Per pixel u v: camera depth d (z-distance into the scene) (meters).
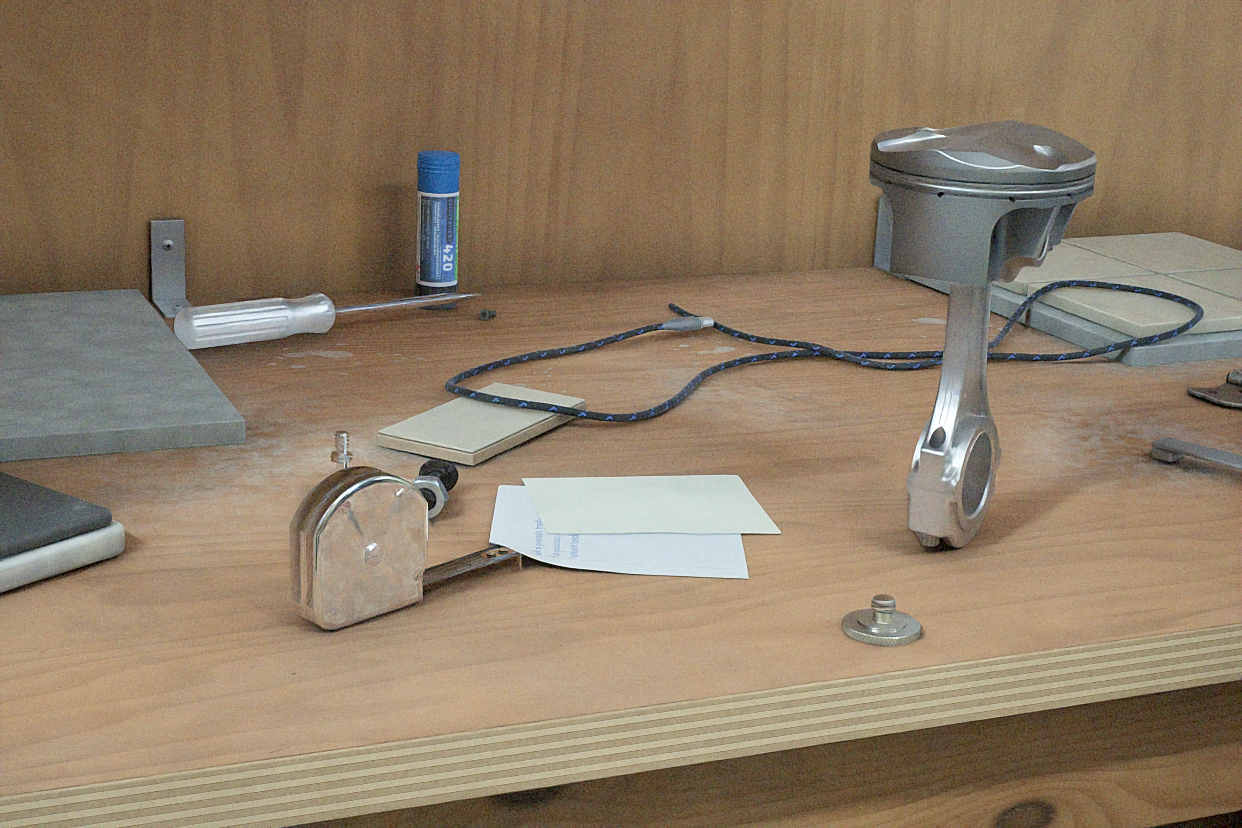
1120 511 0.907
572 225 1.305
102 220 1.184
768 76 1.331
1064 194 0.778
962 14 1.377
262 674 0.694
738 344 1.171
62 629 0.724
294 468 0.913
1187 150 1.484
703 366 1.120
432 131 1.250
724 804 0.765
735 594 0.787
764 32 1.321
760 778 0.768
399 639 0.729
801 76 1.341
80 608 0.744
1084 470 0.965
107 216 1.185
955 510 0.829
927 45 1.372
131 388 0.984
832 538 0.855
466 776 0.662
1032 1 1.396
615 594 0.781
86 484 0.879
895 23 1.358
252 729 0.652
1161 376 1.144
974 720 0.742
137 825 0.621
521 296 1.265
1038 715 0.815
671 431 0.996
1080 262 1.336
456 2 1.233
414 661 0.711
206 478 0.894
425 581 0.765
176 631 0.727
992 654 0.740
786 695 0.705
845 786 0.785
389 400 1.027
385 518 0.736
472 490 0.895
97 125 1.168
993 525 0.881
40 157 1.160
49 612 0.739
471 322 1.194
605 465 0.938
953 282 0.780
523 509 0.868
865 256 1.399
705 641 0.740
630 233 1.323
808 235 1.376
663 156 1.317
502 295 1.265
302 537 0.719
